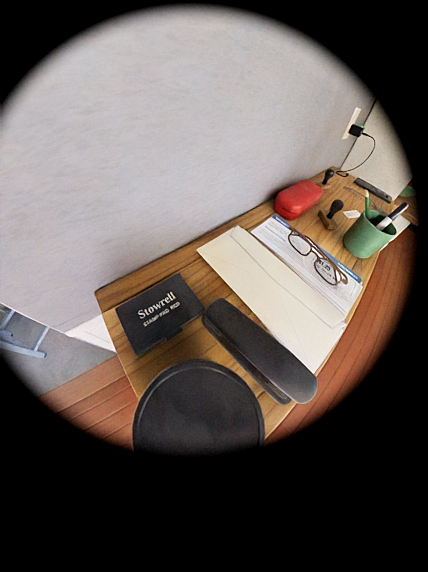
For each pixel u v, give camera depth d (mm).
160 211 228
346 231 350
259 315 218
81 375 806
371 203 444
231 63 147
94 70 96
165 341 202
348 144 611
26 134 96
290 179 430
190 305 223
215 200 287
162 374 98
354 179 552
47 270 174
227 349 190
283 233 333
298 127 295
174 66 124
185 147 187
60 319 237
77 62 87
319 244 321
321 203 422
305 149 374
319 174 547
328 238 332
